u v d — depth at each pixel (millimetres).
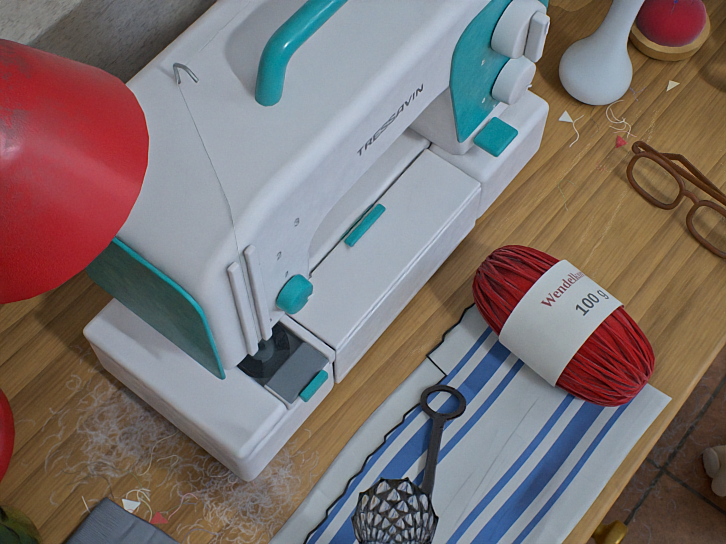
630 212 931
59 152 485
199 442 810
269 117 630
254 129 626
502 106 862
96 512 807
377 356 870
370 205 850
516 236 921
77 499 817
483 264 842
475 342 875
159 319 694
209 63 649
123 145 512
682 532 1553
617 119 977
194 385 776
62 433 842
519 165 920
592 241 918
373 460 829
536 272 817
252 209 605
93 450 835
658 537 1550
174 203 616
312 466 828
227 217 606
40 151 479
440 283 901
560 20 1030
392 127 689
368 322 816
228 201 607
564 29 1025
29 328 884
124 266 652
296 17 615
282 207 619
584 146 963
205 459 831
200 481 823
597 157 958
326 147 627
